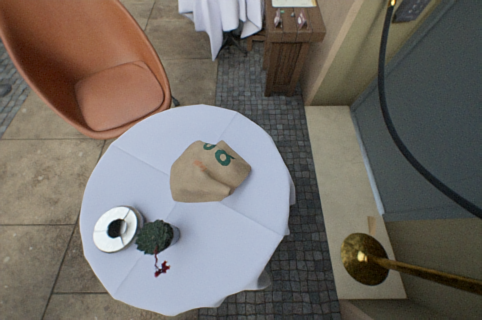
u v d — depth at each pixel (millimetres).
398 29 928
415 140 939
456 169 755
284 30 960
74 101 876
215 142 524
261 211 444
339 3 937
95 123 855
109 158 500
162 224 352
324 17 1115
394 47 1021
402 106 1015
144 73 950
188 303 366
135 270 393
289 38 989
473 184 701
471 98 703
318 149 1342
